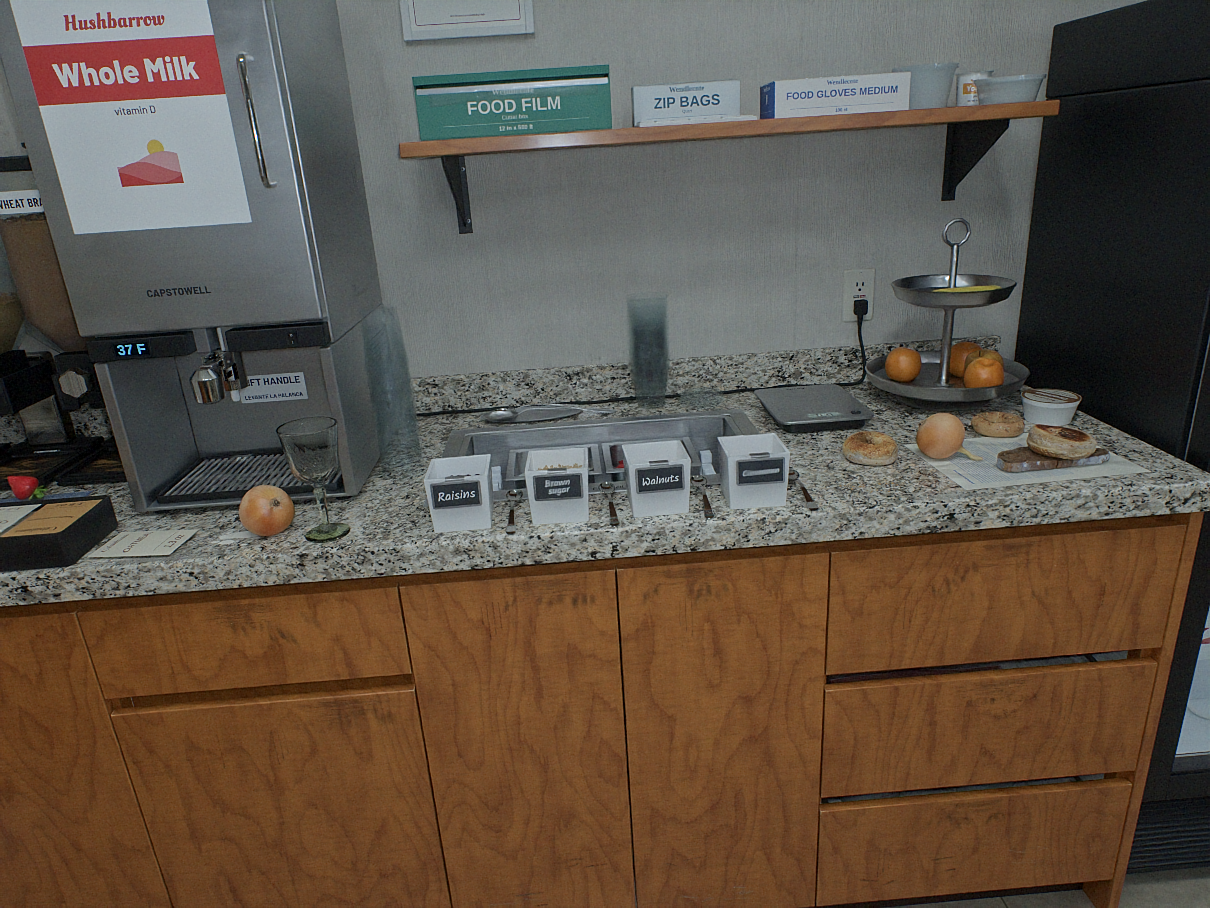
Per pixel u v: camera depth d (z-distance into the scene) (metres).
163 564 1.168
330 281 1.271
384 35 1.550
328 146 1.317
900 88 1.434
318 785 1.342
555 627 1.262
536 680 1.293
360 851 1.395
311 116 1.236
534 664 1.283
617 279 1.732
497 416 1.719
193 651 1.243
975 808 1.432
